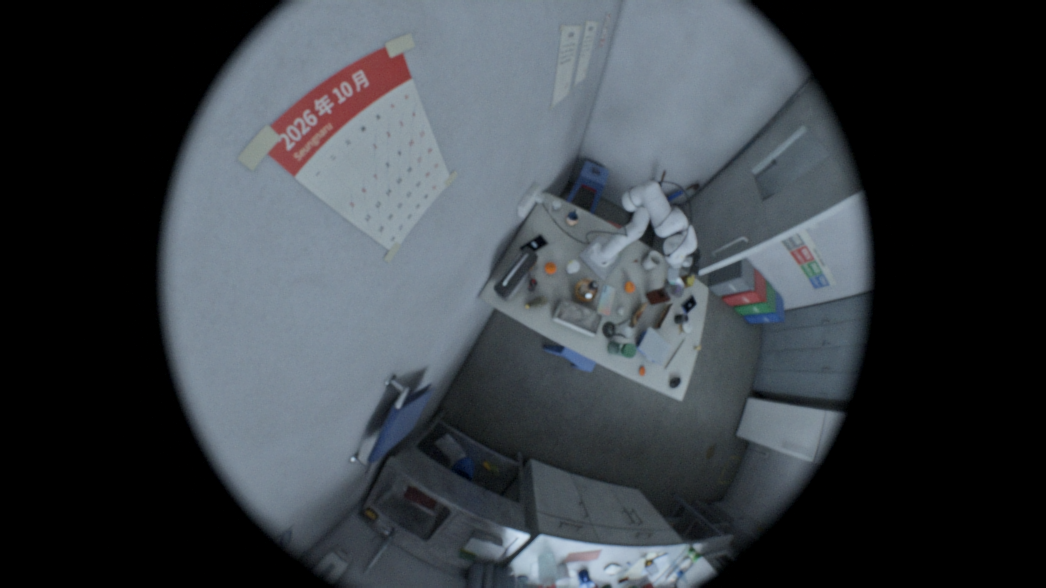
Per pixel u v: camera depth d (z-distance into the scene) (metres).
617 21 0.498
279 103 0.053
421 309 0.488
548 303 0.931
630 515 0.640
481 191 0.483
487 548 0.381
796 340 0.842
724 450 1.021
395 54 0.109
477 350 1.548
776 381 0.917
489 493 0.684
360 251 0.231
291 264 0.133
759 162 0.521
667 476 1.048
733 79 0.382
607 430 1.299
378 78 0.116
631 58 0.678
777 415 0.672
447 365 1.041
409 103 0.171
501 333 1.593
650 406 1.340
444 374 1.073
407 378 0.578
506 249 1.038
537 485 0.860
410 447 0.770
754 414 0.959
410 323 0.461
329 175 0.137
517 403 1.409
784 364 0.900
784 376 0.837
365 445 0.419
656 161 1.263
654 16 0.364
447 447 1.110
